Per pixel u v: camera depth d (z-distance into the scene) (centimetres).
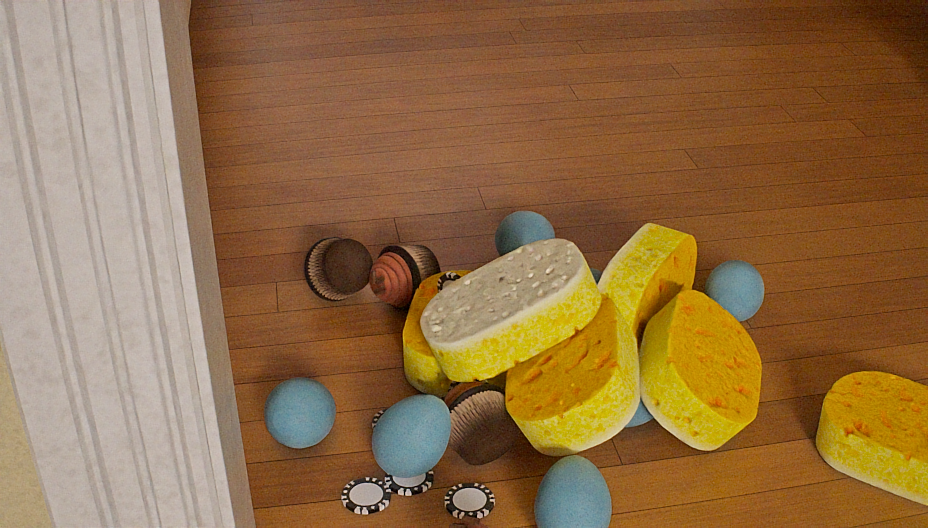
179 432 56.1
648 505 94.4
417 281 115.2
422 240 130.3
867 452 94.7
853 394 99.4
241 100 163.3
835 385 100.5
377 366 110.6
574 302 97.6
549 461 99.1
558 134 153.4
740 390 100.6
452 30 186.4
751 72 172.5
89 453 55.4
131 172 48.7
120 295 51.0
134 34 45.1
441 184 141.5
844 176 144.0
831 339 114.1
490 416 95.8
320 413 97.3
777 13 195.6
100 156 47.5
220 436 57.8
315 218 134.5
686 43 182.3
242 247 129.1
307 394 97.2
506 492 95.9
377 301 119.9
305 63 174.8
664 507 94.2
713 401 96.1
